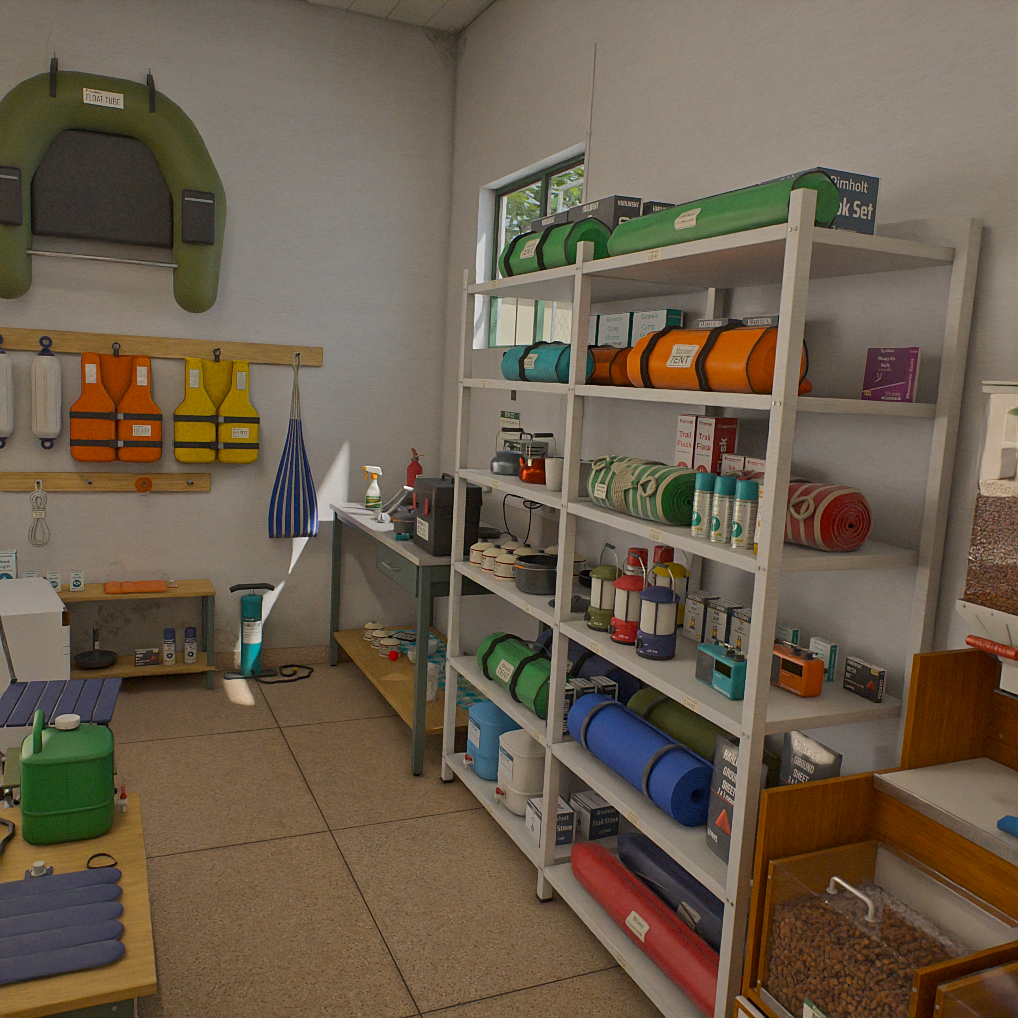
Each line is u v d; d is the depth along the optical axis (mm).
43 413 4218
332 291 4810
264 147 4571
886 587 2247
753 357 2005
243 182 4556
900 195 2198
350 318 4869
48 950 1913
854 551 2081
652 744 2412
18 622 3537
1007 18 1935
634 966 2374
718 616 2501
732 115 2776
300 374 4807
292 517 4764
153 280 4458
